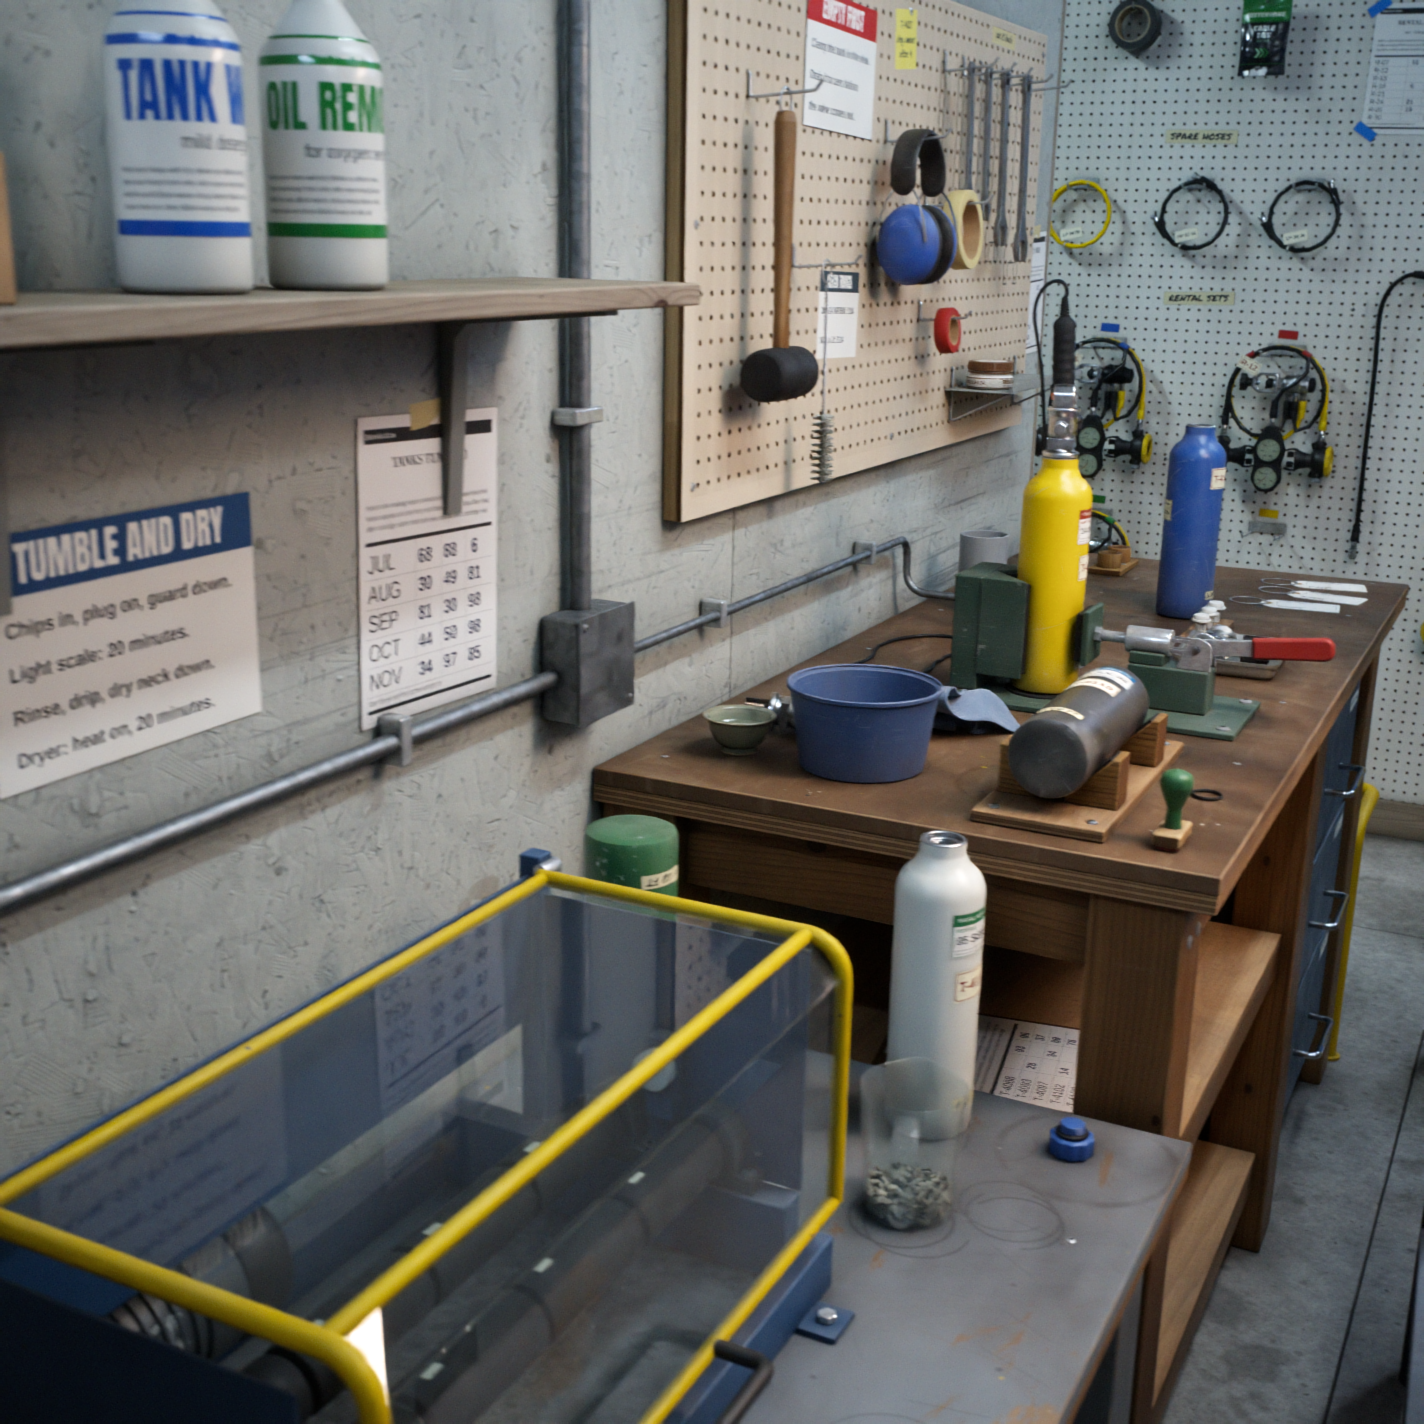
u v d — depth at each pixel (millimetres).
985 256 2619
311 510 1352
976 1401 1232
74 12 1084
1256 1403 2189
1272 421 4081
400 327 1419
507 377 1567
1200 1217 2310
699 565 1965
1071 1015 2121
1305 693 2149
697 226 1790
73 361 1121
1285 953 2387
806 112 1985
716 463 1911
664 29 1728
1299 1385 2225
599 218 1669
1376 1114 2920
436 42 1409
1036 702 2054
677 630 1879
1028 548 2043
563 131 1592
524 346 1585
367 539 1416
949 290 2499
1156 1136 1600
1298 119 4013
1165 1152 1572
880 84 2169
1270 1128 2457
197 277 1029
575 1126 992
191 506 1232
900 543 2460
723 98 1806
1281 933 2383
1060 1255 1410
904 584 2579
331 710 1409
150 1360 839
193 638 1253
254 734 1329
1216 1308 2382
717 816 1749
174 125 1002
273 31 1117
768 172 1924
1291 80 4001
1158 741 1788
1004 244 2536
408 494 1457
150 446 1191
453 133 1446
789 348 1903
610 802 1806
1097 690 1726
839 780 1768
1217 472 2494
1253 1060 2445
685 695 1980
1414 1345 1928
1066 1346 1295
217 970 1329
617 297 1361
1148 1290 1671
